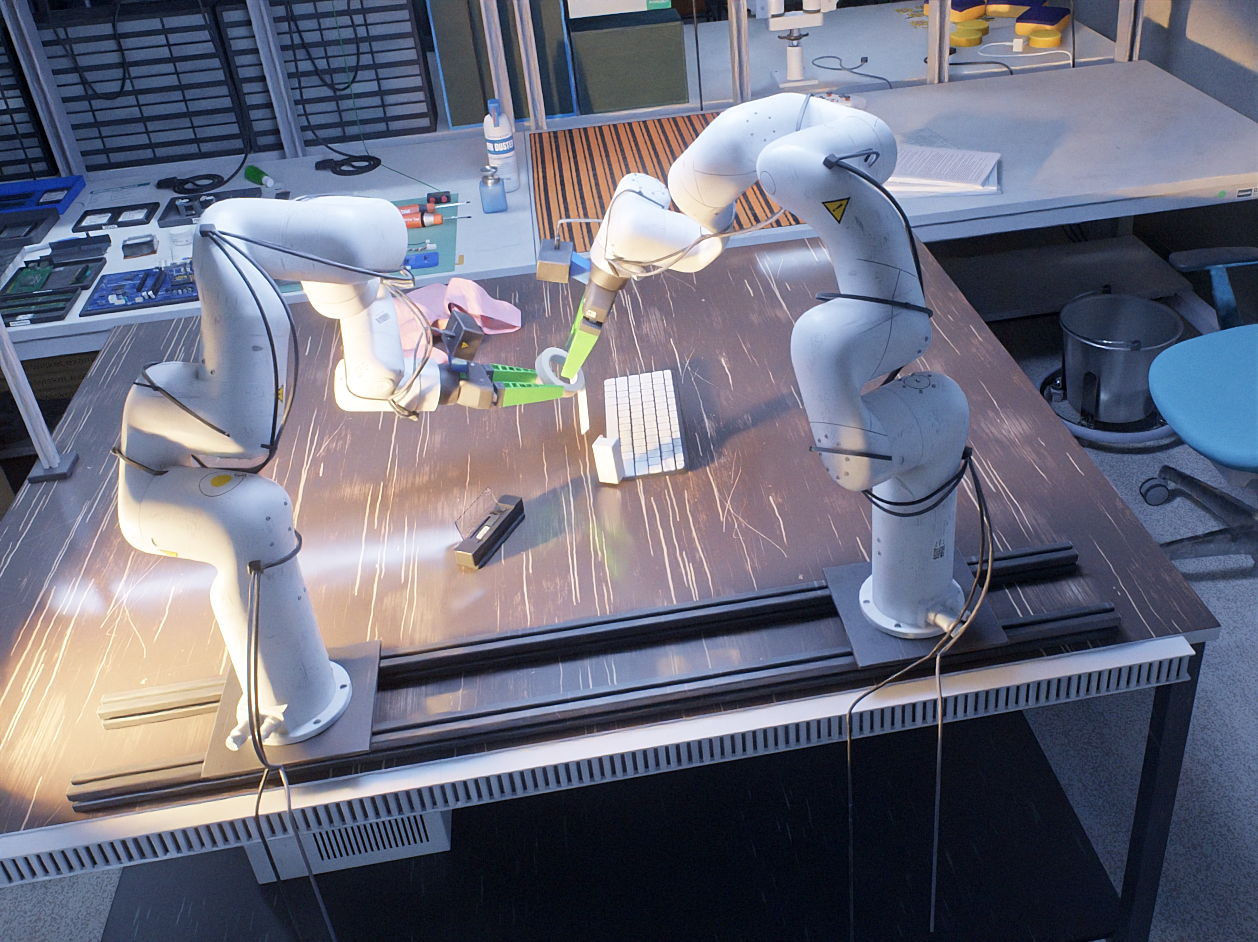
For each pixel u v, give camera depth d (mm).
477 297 2202
